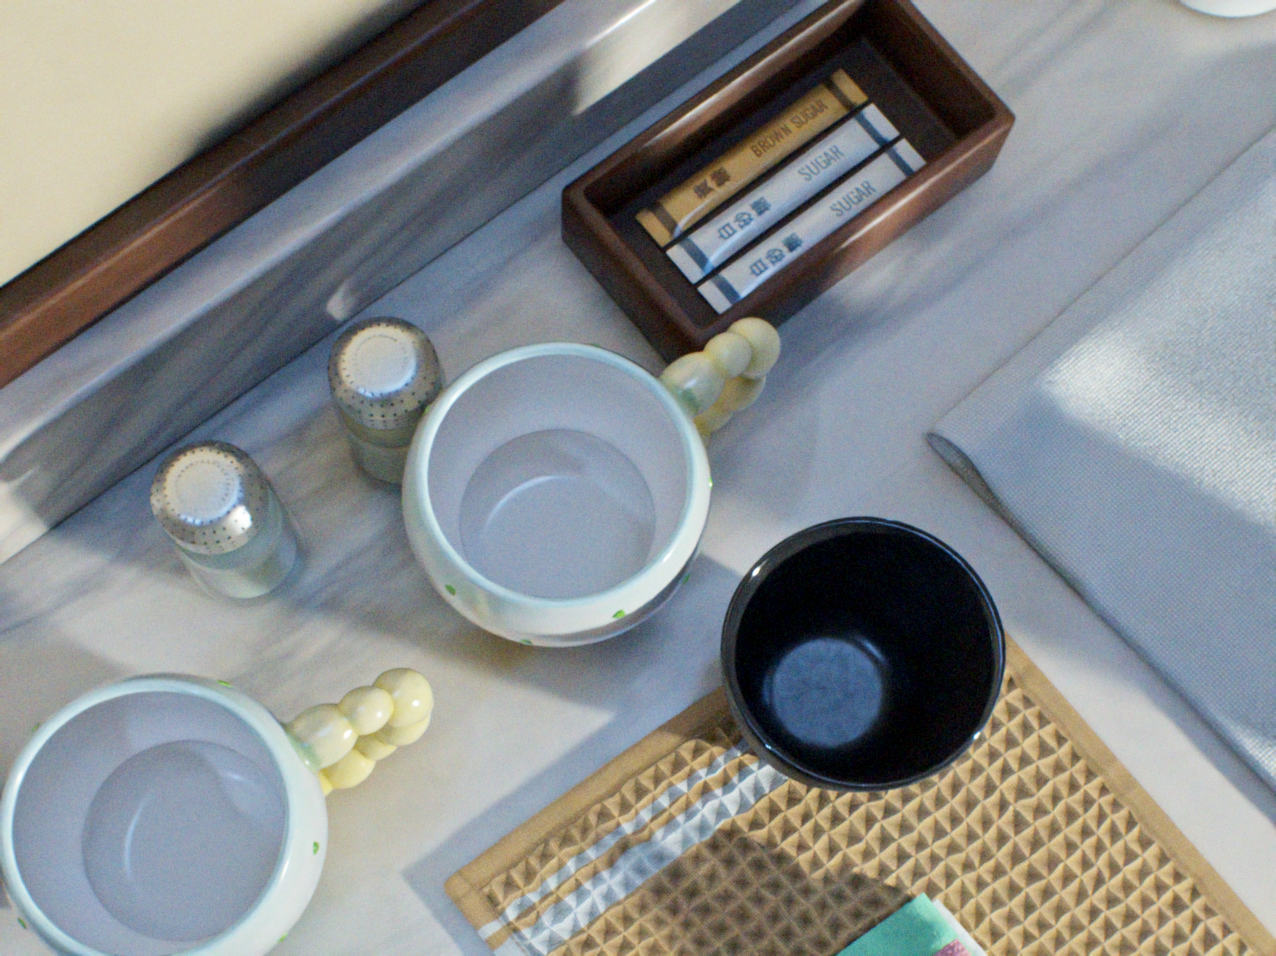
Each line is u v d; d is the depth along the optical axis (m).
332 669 0.650
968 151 0.654
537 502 0.659
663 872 0.634
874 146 0.685
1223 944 0.632
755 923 0.631
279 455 0.666
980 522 0.666
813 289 0.667
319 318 0.657
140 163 0.556
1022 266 0.688
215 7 0.514
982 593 0.569
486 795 0.641
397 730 0.598
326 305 0.652
